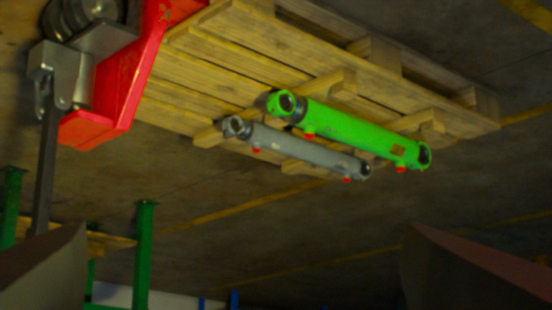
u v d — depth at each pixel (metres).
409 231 0.136
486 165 3.648
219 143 3.029
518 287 0.099
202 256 5.270
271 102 2.447
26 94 2.986
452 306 0.117
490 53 2.664
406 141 2.774
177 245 5.012
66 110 2.218
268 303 6.766
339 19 2.426
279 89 2.757
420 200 4.132
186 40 2.298
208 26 2.224
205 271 5.674
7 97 3.012
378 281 5.935
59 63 2.147
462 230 4.643
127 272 5.723
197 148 3.480
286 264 5.459
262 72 2.481
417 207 4.243
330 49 2.350
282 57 2.389
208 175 3.802
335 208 4.271
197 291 6.325
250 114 2.712
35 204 2.052
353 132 2.608
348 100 2.665
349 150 2.959
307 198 4.116
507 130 3.269
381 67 2.495
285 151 2.776
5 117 3.186
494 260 0.112
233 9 2.140
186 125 2.871
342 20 2.431
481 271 0.108
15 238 4.011
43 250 0.112
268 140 2.712
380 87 2.572
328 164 2.899
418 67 2.712
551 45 2.610
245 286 6.136
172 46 2.378
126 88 2.150
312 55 2.376
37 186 2.068
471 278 0.111
